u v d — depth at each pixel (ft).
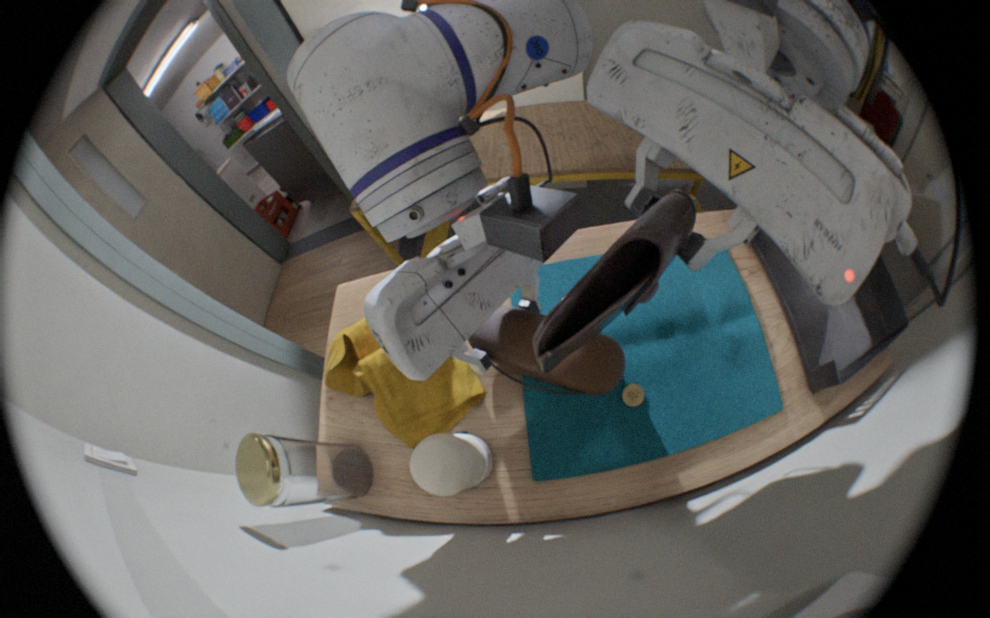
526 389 0.895
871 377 0.395
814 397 0.544
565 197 0.469
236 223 4.746
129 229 2.039
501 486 0.789
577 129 2.360
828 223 0.174
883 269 0.389
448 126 0.527
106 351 0.486
